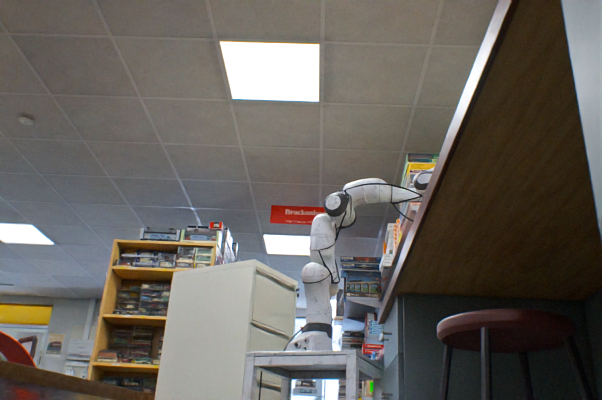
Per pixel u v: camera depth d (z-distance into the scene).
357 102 3.814
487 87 0.934
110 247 6.675
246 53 3.420
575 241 1.501
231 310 3.274
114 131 4.315
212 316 3.332
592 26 0.569
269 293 3.393
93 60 3.559
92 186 5.209
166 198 5.360
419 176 2.510
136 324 4.525
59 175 5.034
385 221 5.576
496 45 0.837
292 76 3.597
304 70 3.537
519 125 1.028
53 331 8.701
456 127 1.058
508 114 0.999
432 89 3.641
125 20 3.219
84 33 3.336
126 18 3.204
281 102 3.854
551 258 1.623
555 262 1.651
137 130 4.284
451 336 1.395
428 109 3.843
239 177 4.893
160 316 4.343
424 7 3.011
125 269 4.486
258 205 5.394
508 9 0.773
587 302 1.941
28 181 5.184
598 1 0.558
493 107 0.983
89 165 4.838
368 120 3.999
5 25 3.310
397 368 1.932
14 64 3.637
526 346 1.452
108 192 5.308
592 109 0.562
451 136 1.098
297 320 8.723
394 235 4.250
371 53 3.362
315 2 3.019
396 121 3.993
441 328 1.397
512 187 1.246
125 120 4.167
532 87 0.928
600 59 0.550
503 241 1.528
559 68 0.882
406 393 1.866
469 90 0.969
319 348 2.363
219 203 5.399
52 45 3.450
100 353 4.277
